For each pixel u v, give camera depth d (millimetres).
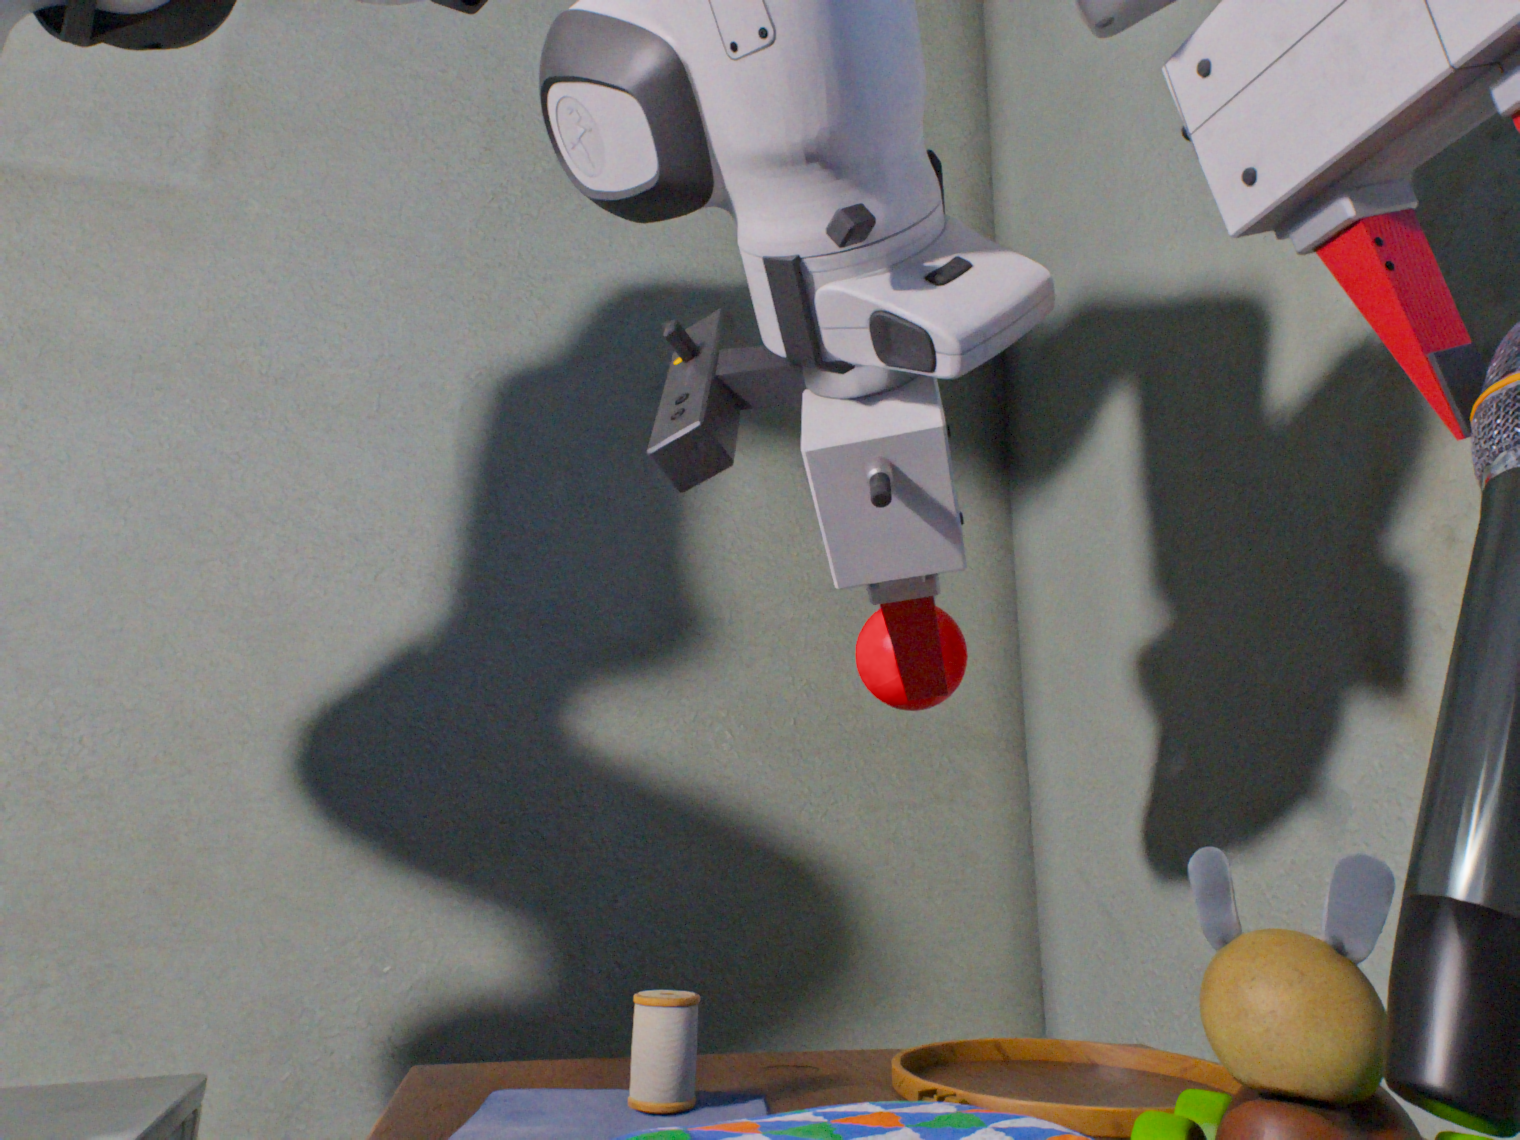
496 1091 496
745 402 480
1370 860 327
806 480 1007
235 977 799
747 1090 517
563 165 463
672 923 872
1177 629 752
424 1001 820
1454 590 526
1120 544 836
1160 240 808
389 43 1043
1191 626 736
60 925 787
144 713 836
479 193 1019
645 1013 471
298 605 881
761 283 432
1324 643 610
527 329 991
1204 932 346
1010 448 1055
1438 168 554
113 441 887
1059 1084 541
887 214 402
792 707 943
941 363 396
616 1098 491
